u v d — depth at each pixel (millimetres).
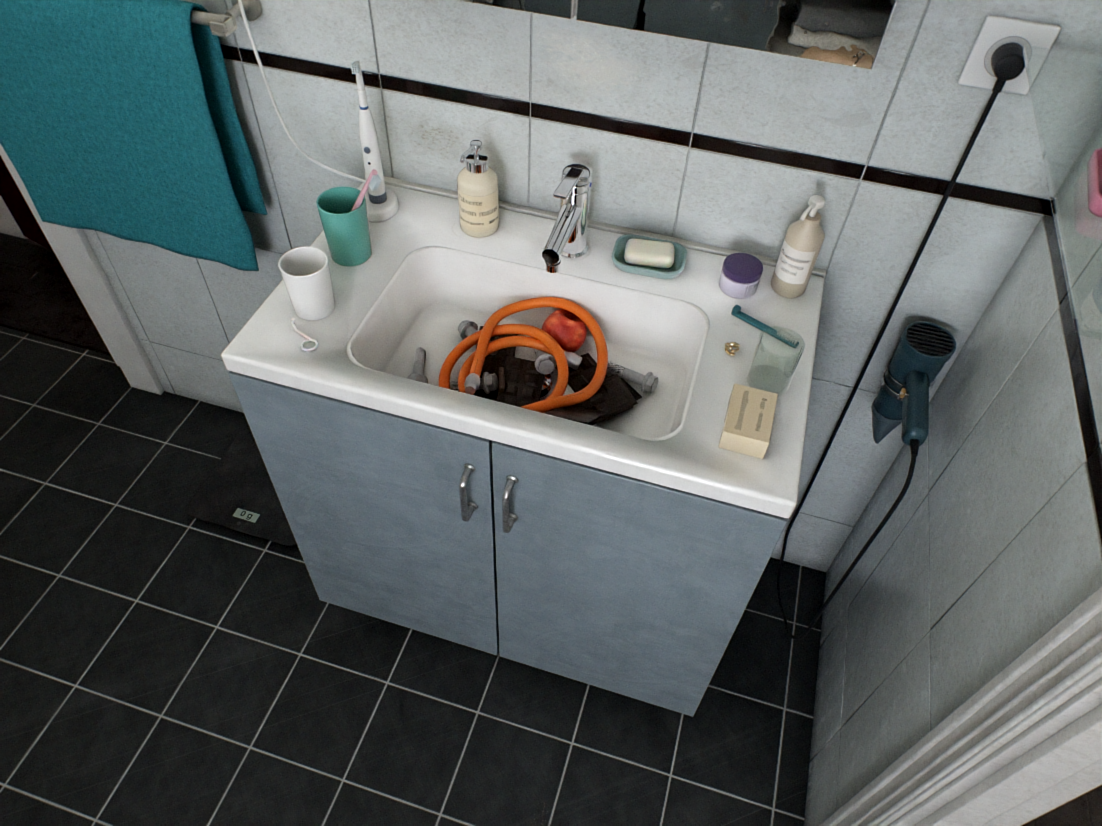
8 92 1371
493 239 1282
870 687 1313
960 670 980
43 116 1386
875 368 1371
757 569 1089
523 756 1563
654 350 1276
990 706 865
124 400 2125
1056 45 939
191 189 1412
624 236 1270
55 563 1803
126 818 1468
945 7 944
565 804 1509
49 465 1979
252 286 1712
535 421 1036
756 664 1702
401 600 1527
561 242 1139
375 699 1626
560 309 1258
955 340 1281
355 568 1482
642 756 1571
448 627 1555
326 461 1223
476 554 1299
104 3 1190
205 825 1465
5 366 2190
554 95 1176
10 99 1382
